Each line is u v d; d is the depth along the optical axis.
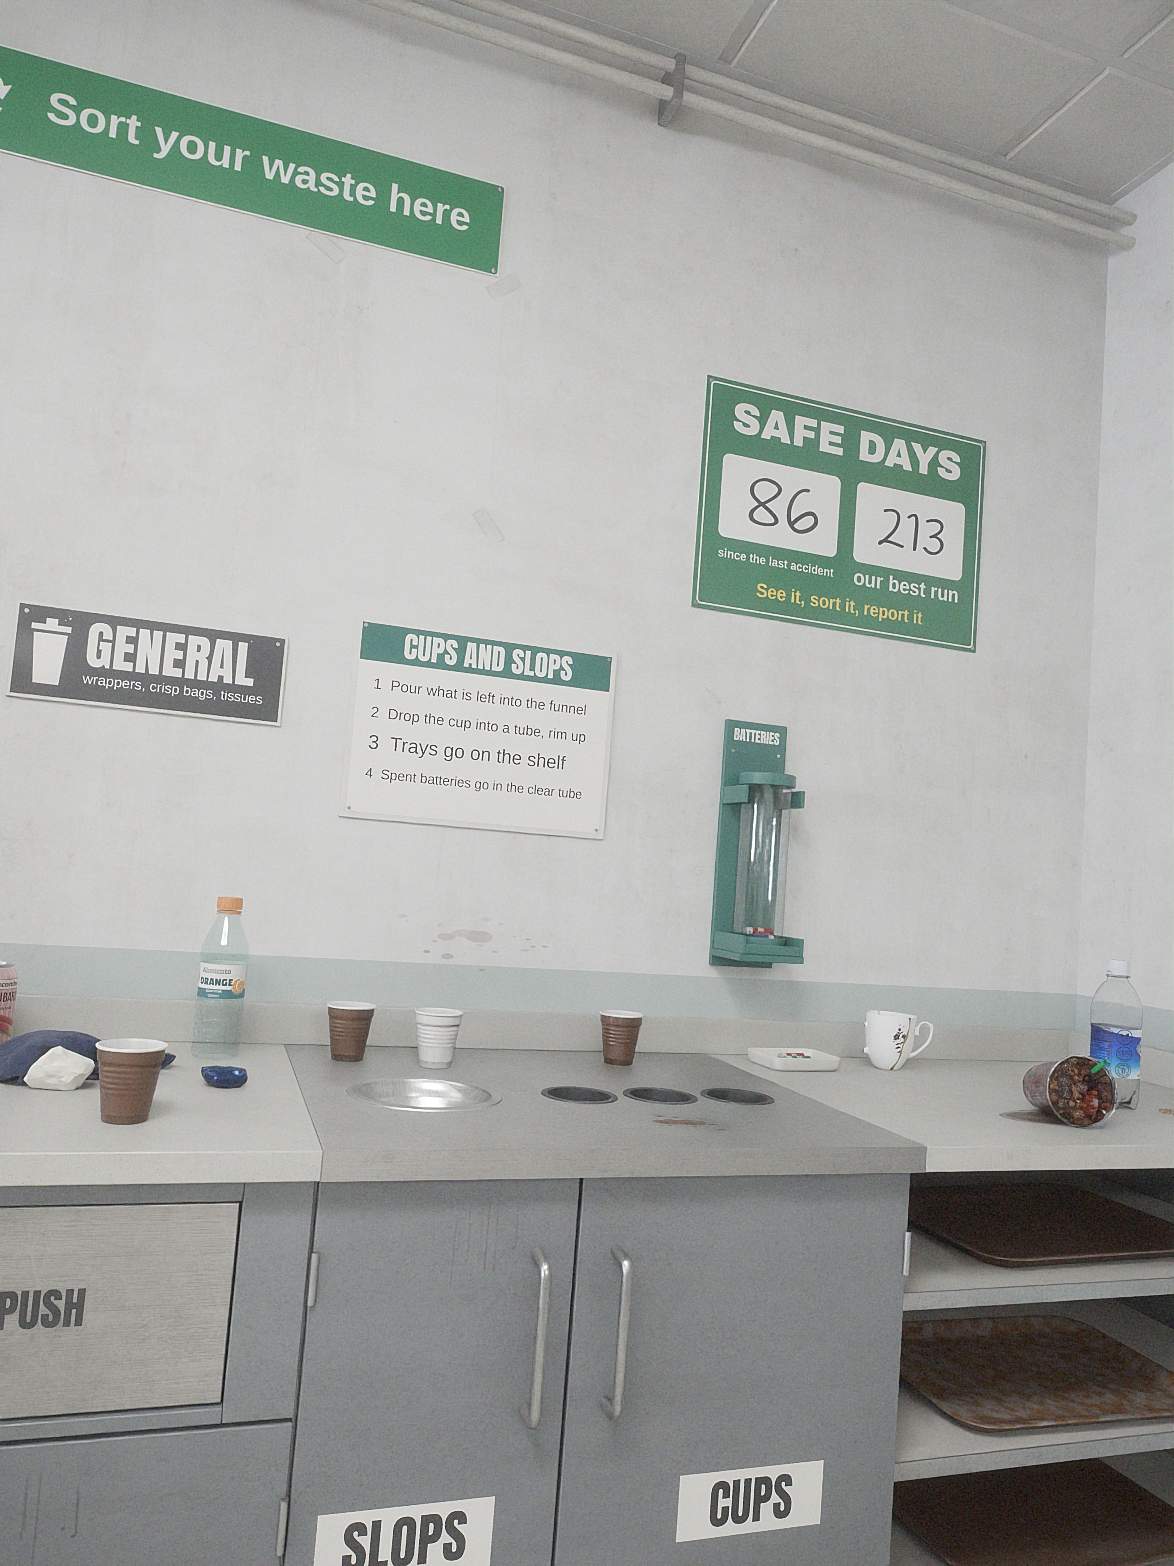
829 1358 1.262
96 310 1.620
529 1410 1.132
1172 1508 1.599
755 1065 1.783
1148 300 2.136
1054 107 2.004
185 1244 1.051
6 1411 0.996
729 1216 1.230
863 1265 1.282
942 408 2.099
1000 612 2.122
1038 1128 1.445
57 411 1.597
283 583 1.689
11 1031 1.432
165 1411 1.037
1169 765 1.983
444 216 1.794
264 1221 1.071
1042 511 2.165
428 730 1.746
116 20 1.647
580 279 1.870
